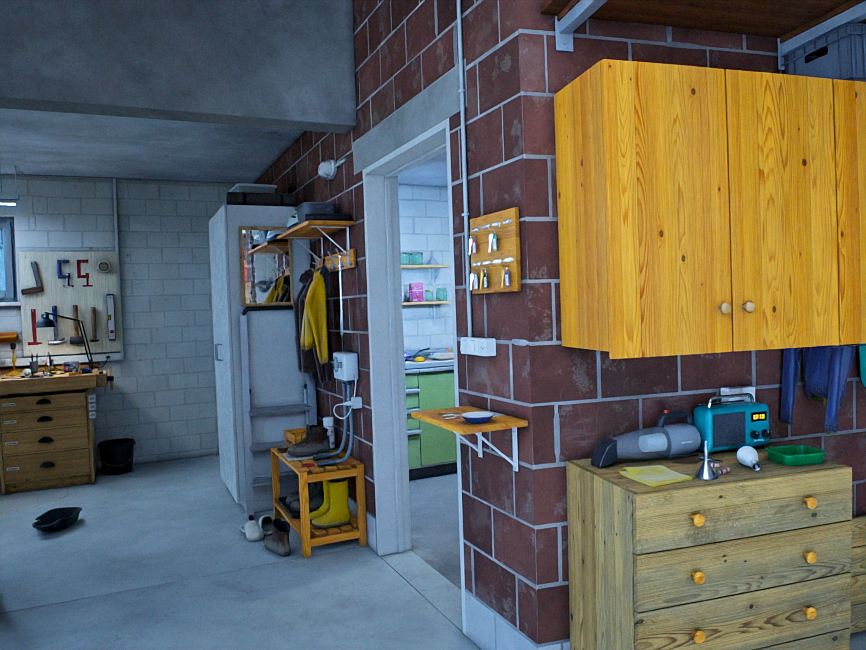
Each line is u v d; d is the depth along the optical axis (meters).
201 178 5.848
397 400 3.472
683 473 1.912
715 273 1.879
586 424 2.144
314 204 3.660
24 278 5.346
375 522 3.489
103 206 5.631
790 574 1.854
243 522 4.071
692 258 1.859
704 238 1.868
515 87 2.089
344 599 2.939
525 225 2.076
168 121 4.073
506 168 2.161
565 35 2.087
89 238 5.587
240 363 4.218
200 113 3.139
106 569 3.353
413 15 2.765
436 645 2.508
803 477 1.856
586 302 1.935
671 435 2.067
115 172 5.446
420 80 2.730
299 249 4.377
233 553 3.545
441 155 4.449
